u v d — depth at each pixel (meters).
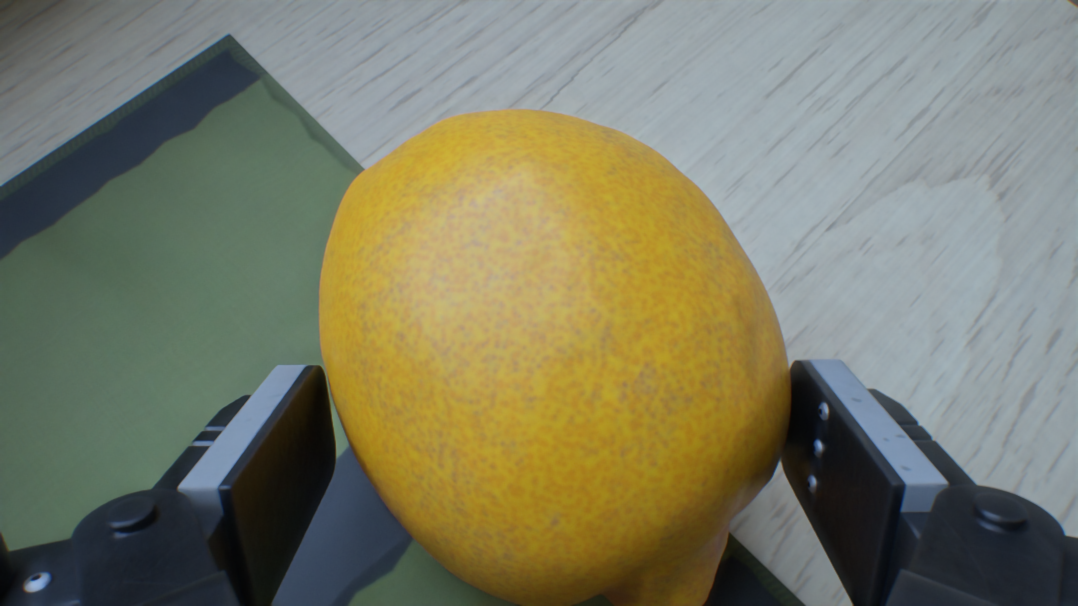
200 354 0.161
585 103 0.188
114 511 0.077
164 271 0.167
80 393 0.156
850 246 0.178
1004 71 0.198
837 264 0.176
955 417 0.164
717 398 0.094
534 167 0.101
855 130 0.189
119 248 0.168
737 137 0.187
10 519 0.147
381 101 0.186
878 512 0.086
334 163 0.178
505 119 0.113
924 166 0.186
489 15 0.196
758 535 0.153
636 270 0.095
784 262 0.175
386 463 0.104
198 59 0.187
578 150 0.106
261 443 0.094
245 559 0.089
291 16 0.193
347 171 0.177
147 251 0.168
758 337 0.103
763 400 0.100
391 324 0.098
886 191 0.183
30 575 0.077
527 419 0.090
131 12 0.192
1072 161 0.189
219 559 0.085
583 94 0.189
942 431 0.163
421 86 0.188
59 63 0.185
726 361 0.096
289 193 0.175
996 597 0.064
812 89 0.193
